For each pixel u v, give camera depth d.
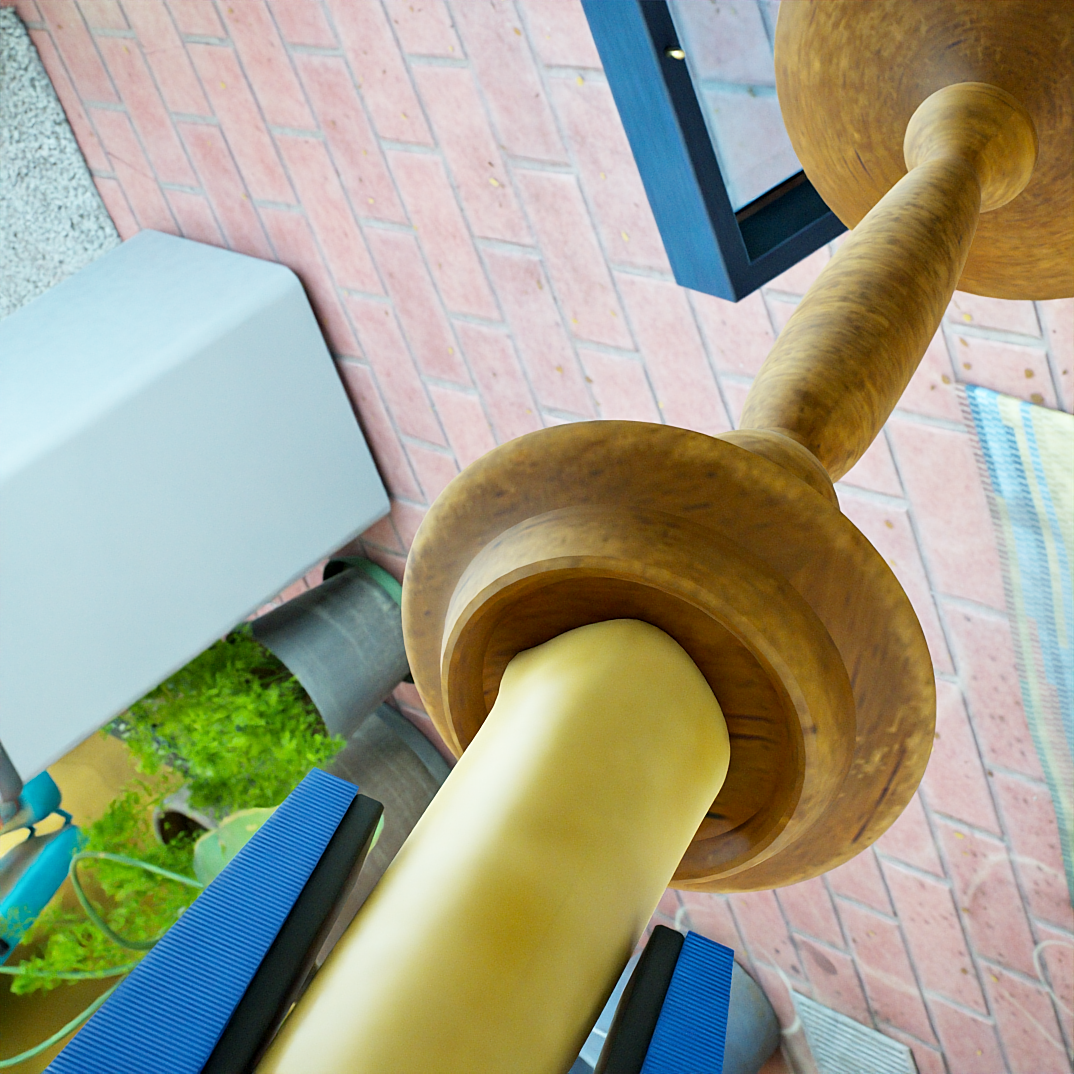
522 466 0.161
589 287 2.297
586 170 2.183
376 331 2.688
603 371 2.371
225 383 2.686
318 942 0.138
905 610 0.157
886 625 0.157
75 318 2.782
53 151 3.041
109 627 2.665
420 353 2.640
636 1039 0.135
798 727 0.156
